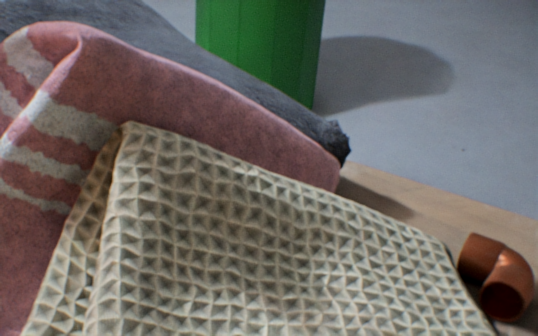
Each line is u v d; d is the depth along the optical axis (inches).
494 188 82.32
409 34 107.82
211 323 13.41
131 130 14.23
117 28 17.85
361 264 15.11
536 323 15.81
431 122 91.34
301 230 14.88
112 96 14.43
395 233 16.05
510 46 106.56
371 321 14.14
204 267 13.90
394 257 15.63
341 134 18.06
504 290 16.33
